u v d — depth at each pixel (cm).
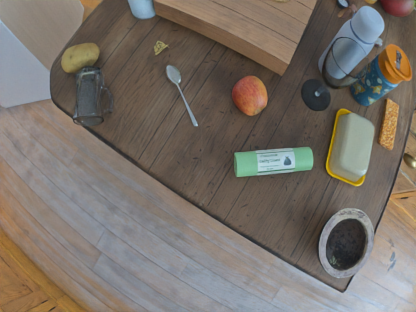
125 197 140.0
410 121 58.6
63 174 141.6
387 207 139.3
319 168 56.3
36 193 139.5
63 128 146.0
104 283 132.0
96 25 62.0
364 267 133.4
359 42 43.0
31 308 95.3
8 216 136.6
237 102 53.8
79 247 135.0
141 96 58.7
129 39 61.1
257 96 51.8
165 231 137.4
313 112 58.4
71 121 146.7
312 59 60.7
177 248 136.0
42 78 123.6
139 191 140.6
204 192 55.4
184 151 56.8
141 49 60.6
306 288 132.1
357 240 49.9
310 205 55.0
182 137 57.2
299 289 132.1
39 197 139.4
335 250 51.6
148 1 56.1
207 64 60.0
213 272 134.0
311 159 52.3
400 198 122.2
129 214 138.6
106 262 134.1
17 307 87.0
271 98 58.8
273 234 54.1
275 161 52.1
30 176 141.1
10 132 145.5
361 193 55.4
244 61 60.2
